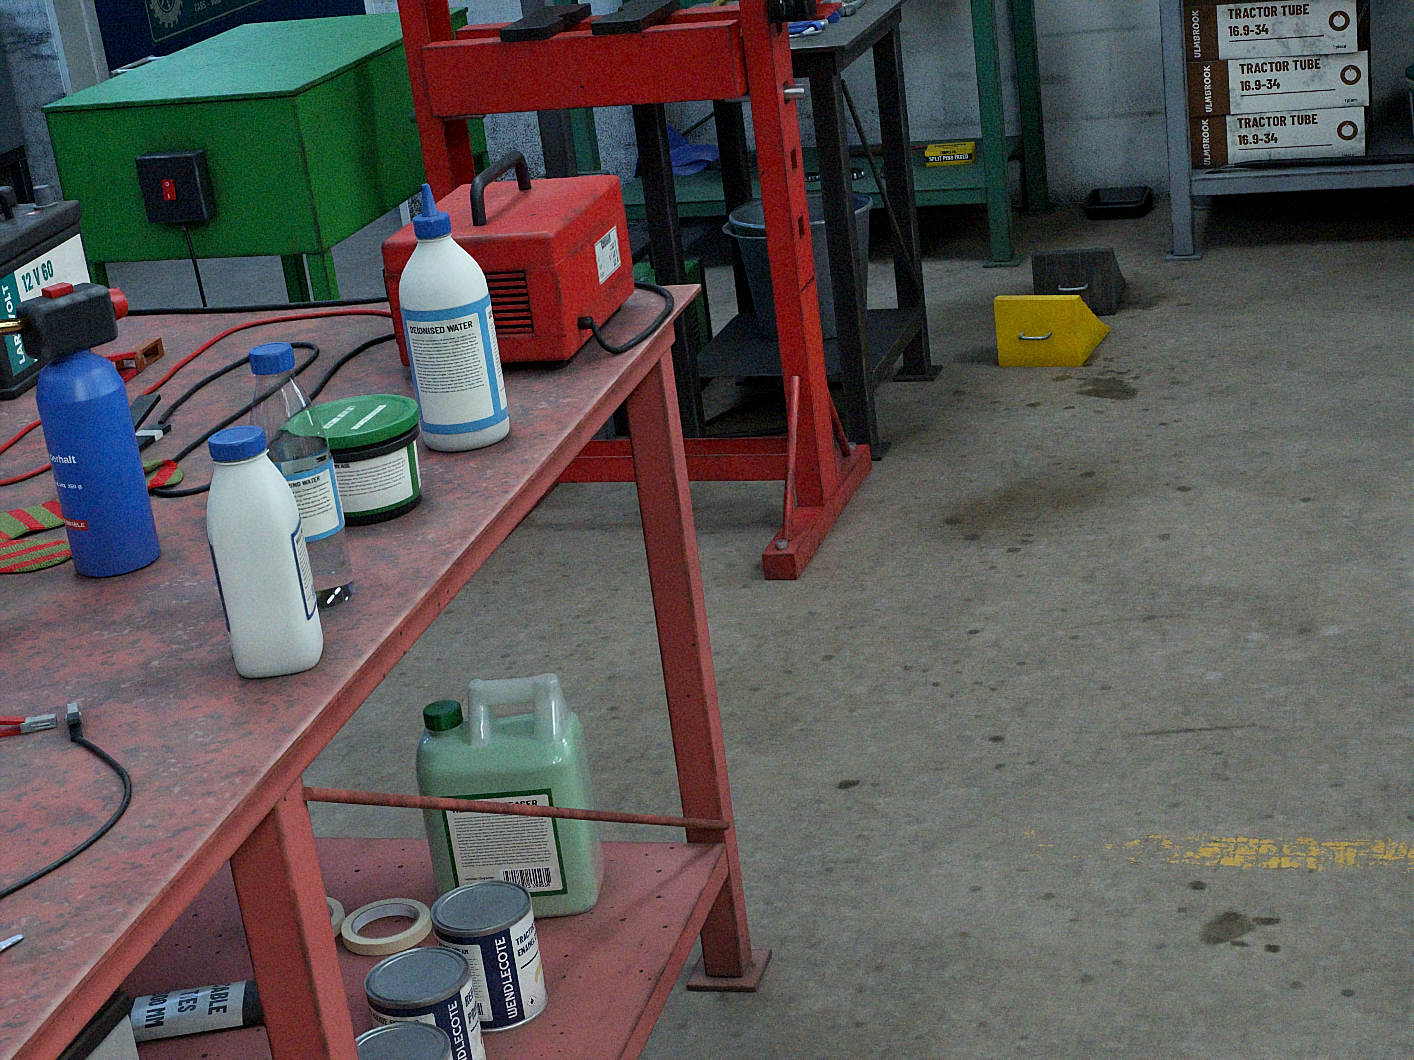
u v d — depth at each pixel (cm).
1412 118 577.9
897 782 348.0
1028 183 641.6
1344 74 568.5
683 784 293.7
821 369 441.2
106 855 160.1
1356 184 567.8
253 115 422.2
